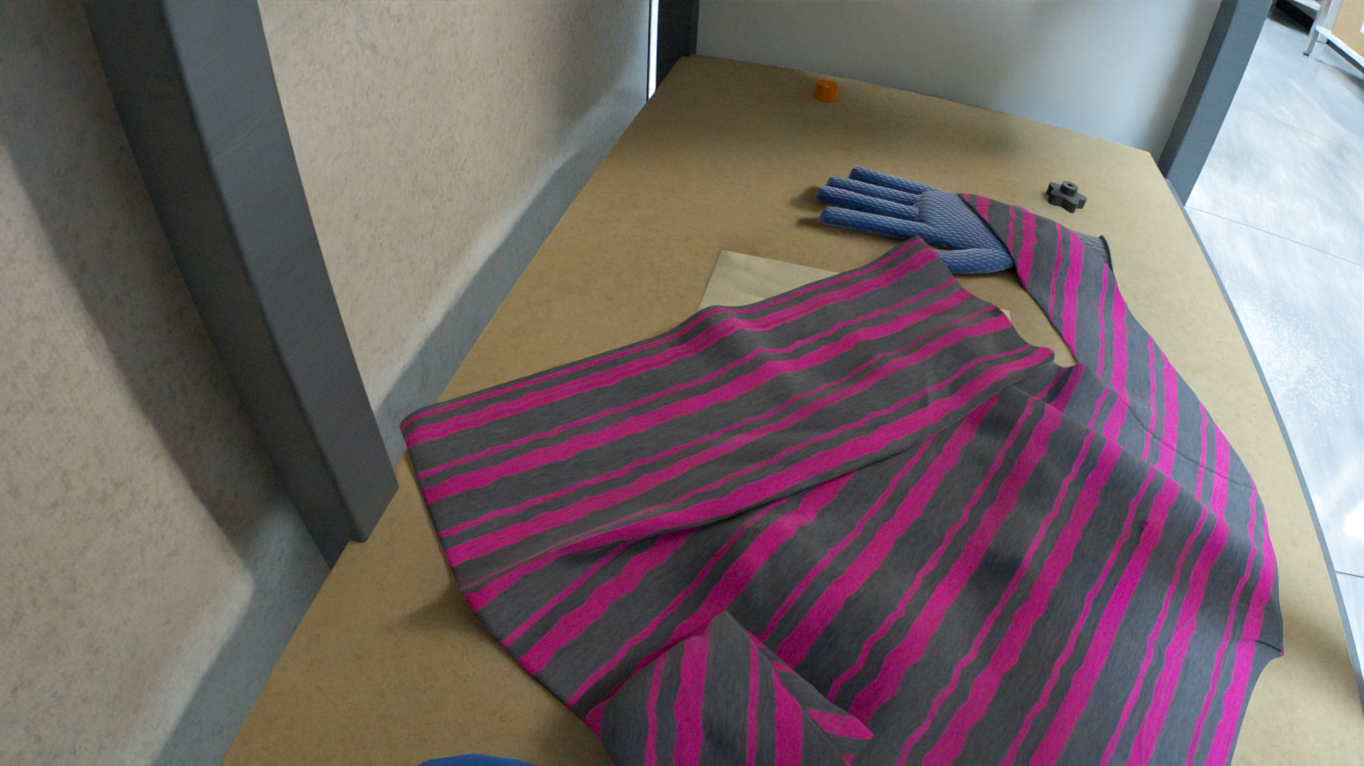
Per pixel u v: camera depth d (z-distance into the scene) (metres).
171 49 0.173
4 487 0.196
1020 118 0.749
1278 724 0.284
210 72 0.189
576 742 0.288
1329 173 1.332
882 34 0.773
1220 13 0.609
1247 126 1.450
